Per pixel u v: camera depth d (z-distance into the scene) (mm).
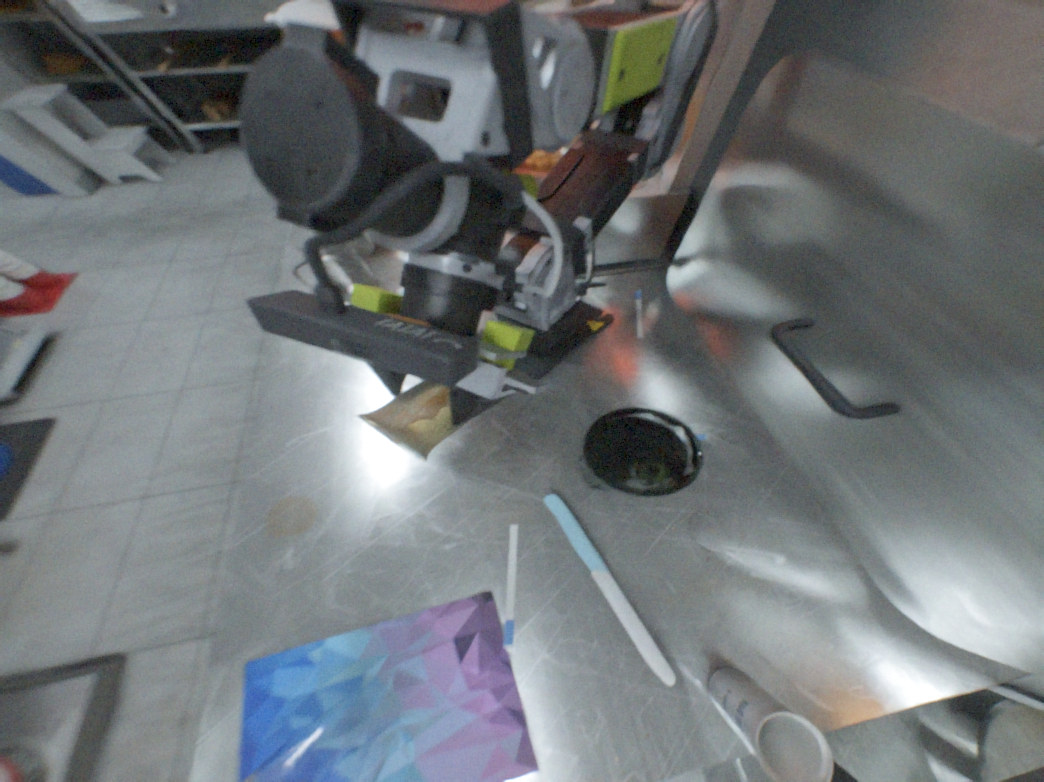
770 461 362
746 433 380
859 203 214
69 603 989
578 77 157
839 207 226
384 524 327
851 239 225
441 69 132
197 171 2361
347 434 378
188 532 1094
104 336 1543
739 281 338
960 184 171
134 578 1024
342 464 360
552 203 295
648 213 439
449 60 130
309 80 105
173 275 1770
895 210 197
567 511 321
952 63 237
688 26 217
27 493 1160
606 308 486
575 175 297
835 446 286
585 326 453
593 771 239
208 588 1010
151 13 1827
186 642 940
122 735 840
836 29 296
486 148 142
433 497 341
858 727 469
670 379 419
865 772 446
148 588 1010
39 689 862
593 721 253
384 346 159
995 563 201
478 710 255
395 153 122
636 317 476
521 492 344
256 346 1513
